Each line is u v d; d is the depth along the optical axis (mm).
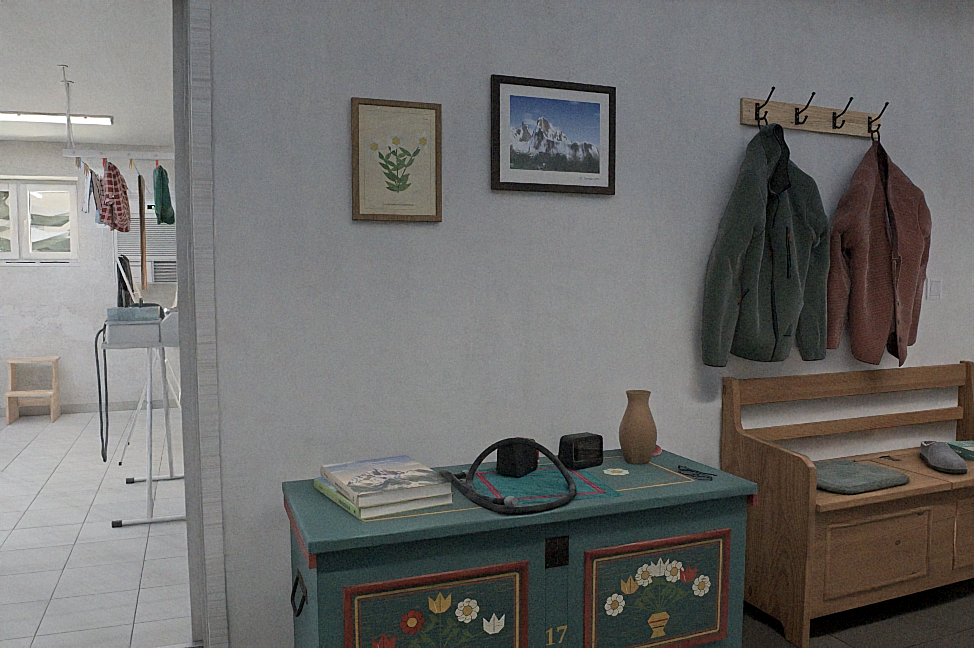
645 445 2182
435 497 1817
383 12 2122
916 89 2894
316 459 2138
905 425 2927
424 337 2230
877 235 2722
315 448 2135
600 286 2433
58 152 6155
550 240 2358
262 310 2058
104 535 3322
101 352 6380
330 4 2067
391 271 2181
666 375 2548
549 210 2350
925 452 2752
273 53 2021
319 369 2125
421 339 2228
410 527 1662
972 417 3011
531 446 2059
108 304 6376
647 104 2453
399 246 2185
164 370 3683
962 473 2561
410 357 2219
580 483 2007
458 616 1725
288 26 2030
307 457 2129
